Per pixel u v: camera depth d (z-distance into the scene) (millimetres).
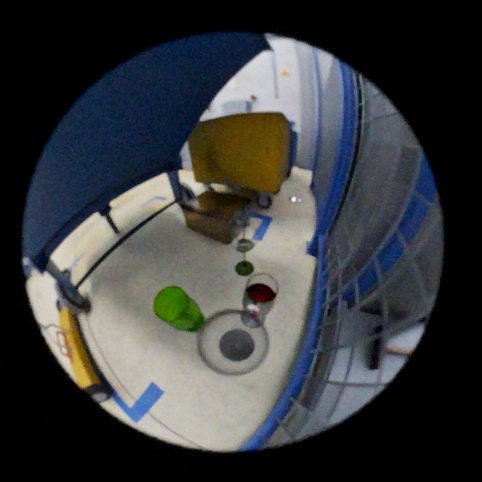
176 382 189
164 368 216
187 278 450
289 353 245
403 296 136
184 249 562
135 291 401
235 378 209
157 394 145
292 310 339
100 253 570
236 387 189
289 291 388
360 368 85
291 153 1056
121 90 72
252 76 1023
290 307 347
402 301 141
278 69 758
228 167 665
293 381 124
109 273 459
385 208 113
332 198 327
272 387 179
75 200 196
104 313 308
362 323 156
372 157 130
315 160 916
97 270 468
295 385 117
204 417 112
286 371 208
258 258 503
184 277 454
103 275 447
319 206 552
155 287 420
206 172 752
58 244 188
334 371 95
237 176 679
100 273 455
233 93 1405
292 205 812
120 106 110
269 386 183
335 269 277
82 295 324
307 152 1557
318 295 247
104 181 276
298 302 355
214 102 1651
